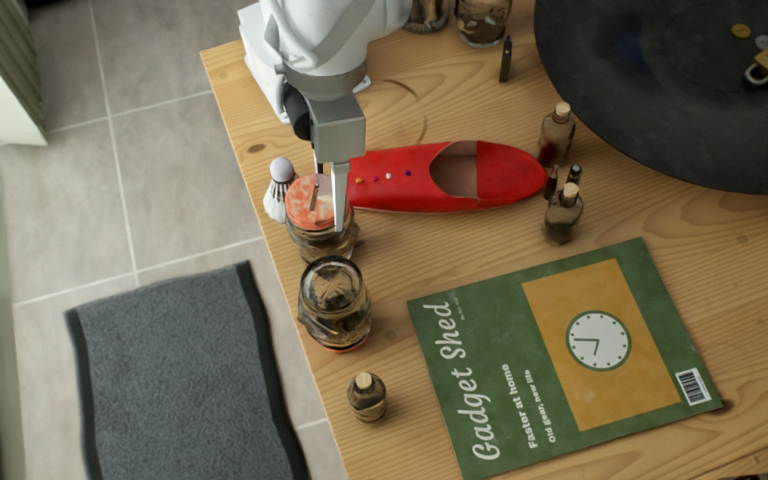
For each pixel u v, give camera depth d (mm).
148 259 1796
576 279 931
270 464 1571
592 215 976
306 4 669
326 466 1572
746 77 1018
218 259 1792
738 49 1050
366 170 986
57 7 2162
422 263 952
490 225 973
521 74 1080
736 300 919
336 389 882
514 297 922
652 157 932
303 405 1630
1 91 1743
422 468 840
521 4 1139
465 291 927
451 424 855
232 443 1591
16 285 1775
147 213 1852
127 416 1623
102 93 2020
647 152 936
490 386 874
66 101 2012
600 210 979
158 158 1923
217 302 1736
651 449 843
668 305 913
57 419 1630
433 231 971
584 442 843
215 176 1895
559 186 996
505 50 1042
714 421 855
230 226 1831
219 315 1722
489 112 1052
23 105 1828
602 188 993
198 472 1567
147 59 2069
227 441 1593
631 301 916
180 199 1868
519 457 837
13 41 1891
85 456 1588
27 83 1919
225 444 1590
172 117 1980
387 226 976
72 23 2134
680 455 839
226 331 1704
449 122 1046
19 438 1613
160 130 1962
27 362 1689
